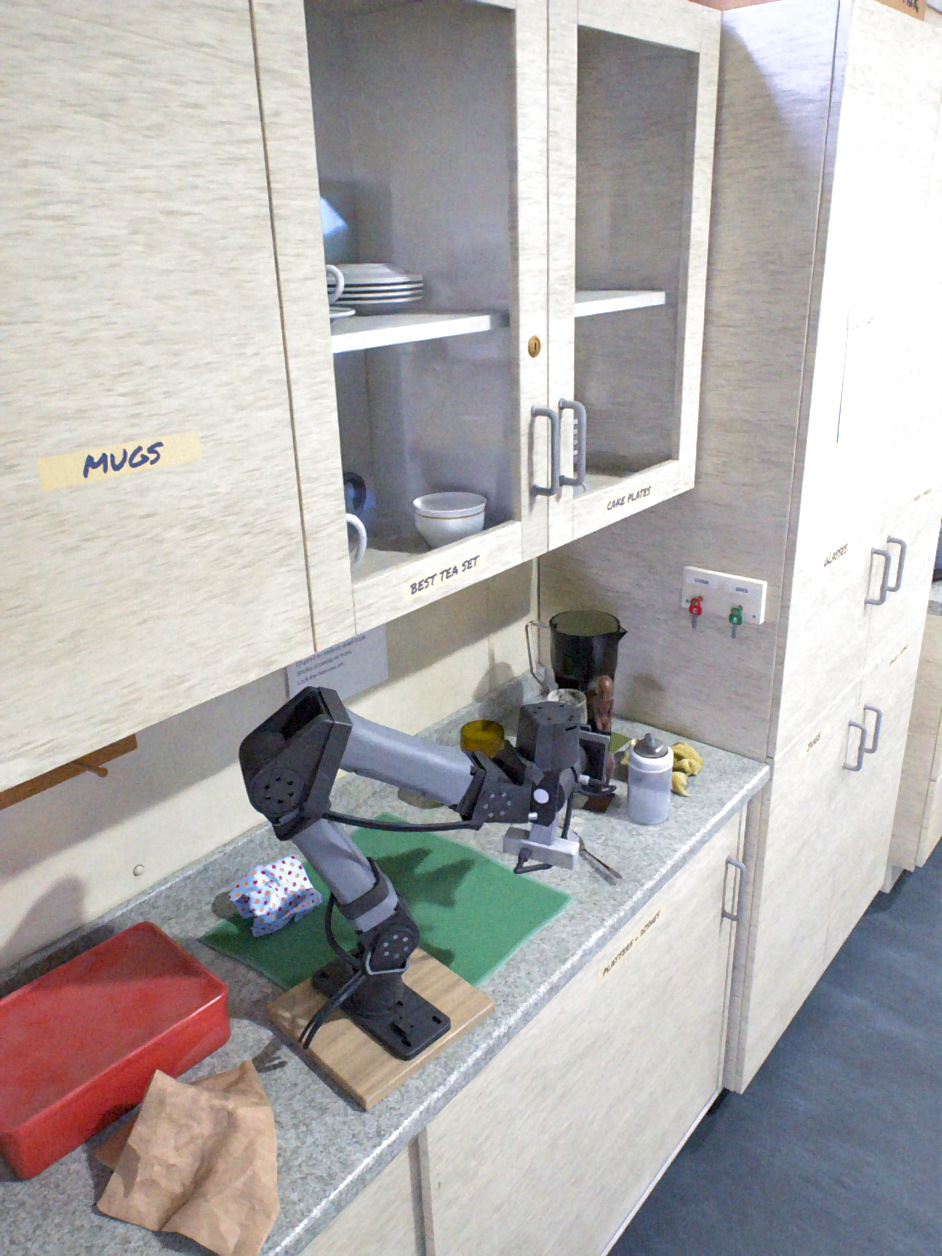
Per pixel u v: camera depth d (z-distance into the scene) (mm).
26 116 686
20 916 1200
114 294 765
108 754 1222
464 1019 1153
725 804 1594
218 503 886
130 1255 915
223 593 913
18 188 692
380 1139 1024
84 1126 1020
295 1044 1147
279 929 1336
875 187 1478
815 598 1681
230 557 910
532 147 1114
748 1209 1881
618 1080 1577
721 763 1715
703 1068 1905
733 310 1501
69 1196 973
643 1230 1848
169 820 1347
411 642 1666
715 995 1864
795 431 1497
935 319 1865
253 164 836
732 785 1647
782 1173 1950
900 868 2805
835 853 2167
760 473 1555
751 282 1469
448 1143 1193
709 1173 1955
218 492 883
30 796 1152
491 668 1865
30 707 787
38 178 701
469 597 1765
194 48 772
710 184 1445
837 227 1398
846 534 1735
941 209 1746
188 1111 988
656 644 1790
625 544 1766
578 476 1284
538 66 1092
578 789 1164
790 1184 1928
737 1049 1977
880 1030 2286
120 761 1263
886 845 2556
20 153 688
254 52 817
